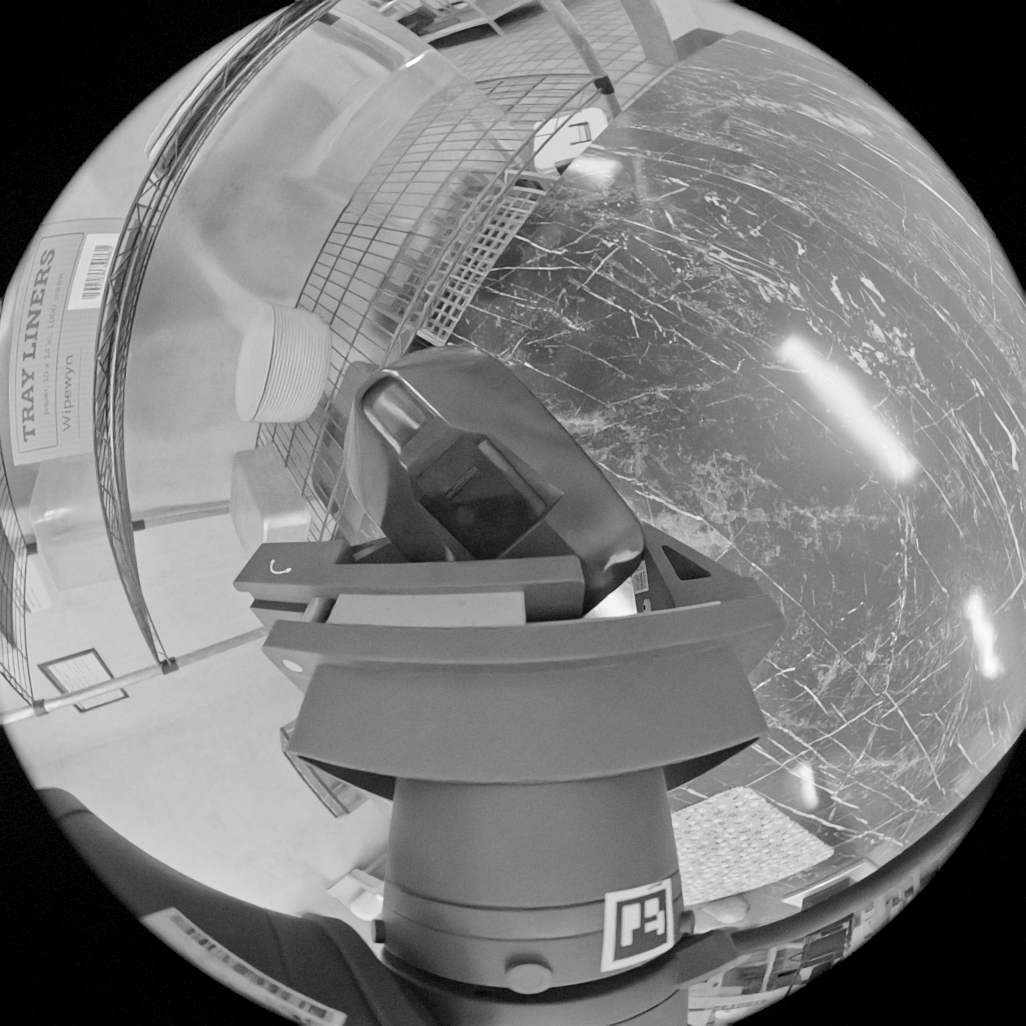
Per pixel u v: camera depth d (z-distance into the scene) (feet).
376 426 0.259
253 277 1.573
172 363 1.442
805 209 0.385
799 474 0.579
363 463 0.289
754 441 0.625
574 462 0.322
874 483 0.472
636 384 0.741
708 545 0.711
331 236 1.806
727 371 0.628
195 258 1.072
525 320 0.849
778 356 0.557
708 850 0.726
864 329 0.410
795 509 0.594
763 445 0.616
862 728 0.471
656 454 0.745
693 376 0.671
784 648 0.627
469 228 2.582
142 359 1.180
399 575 0.214
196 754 3.015
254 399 1.453
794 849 0.519
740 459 0.648
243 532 2.106
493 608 0.198
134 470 1.551
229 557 3.085
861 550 0.506
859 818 0.378
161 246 0.768
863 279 0.364
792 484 0.591
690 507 0.723
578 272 0.751
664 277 0.650
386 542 0.347
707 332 0.632
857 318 0.413
